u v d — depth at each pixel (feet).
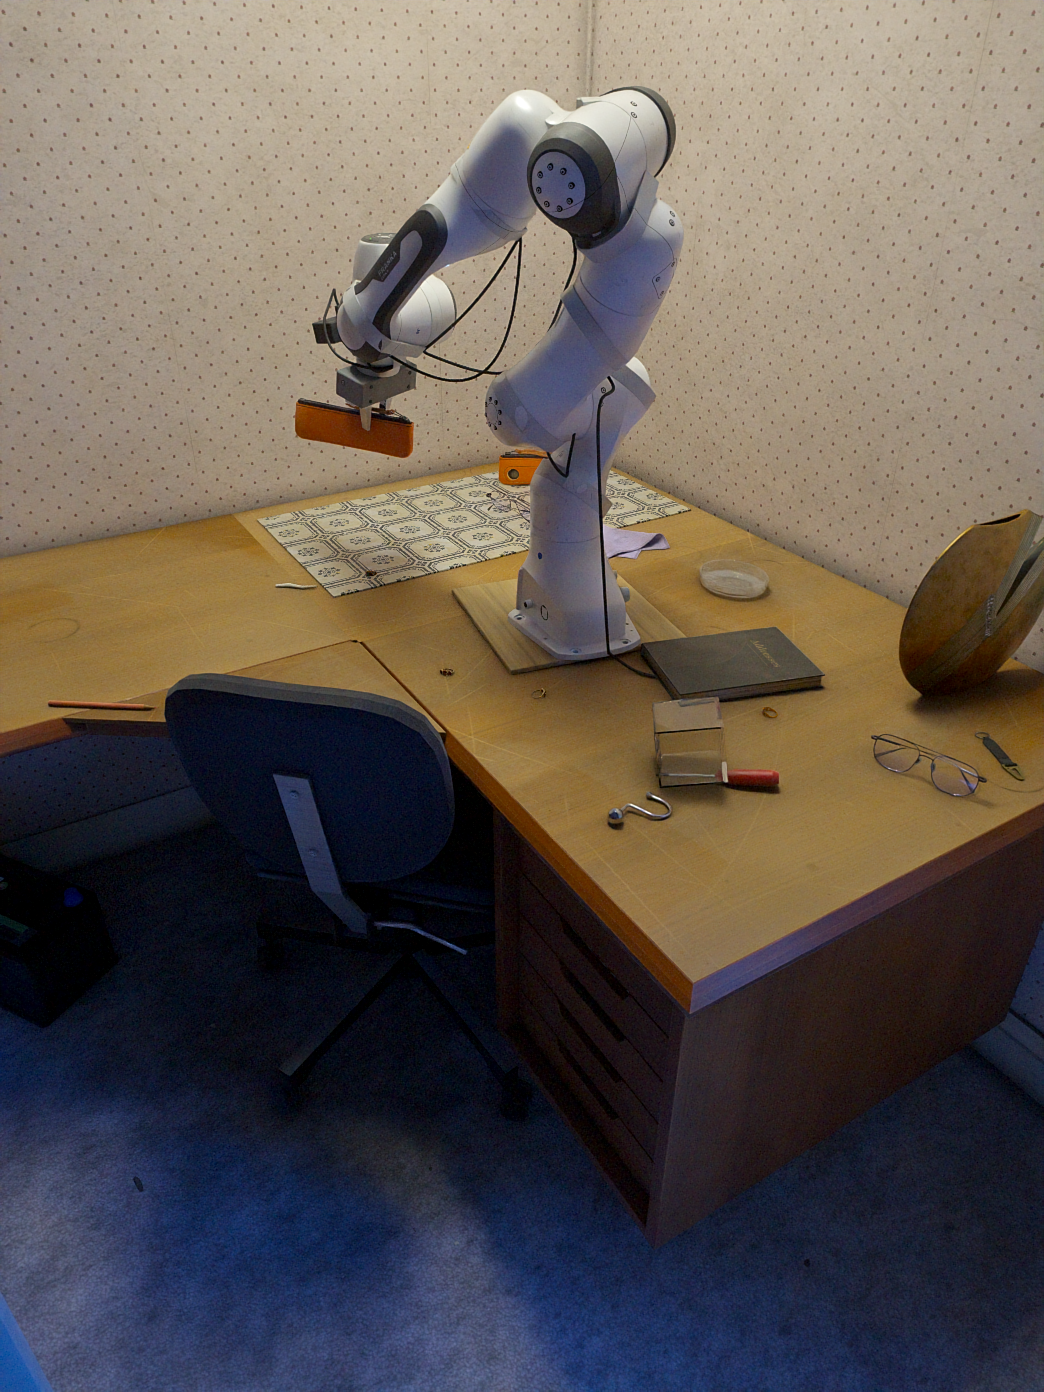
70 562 5.666
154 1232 4.705
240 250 5.666
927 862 3.456
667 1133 3.653
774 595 5.283
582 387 4.156
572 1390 4.130
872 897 3.330
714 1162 3.971
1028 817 3.701
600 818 3.666
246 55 5.244
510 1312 4.394
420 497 6.538
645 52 5.777
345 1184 4.910
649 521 6.194
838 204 4.914
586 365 4.084
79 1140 5.119
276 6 5.214
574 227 3.567
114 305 5.458
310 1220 4.754
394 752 3.623
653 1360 4.227
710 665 4.497
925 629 4.125
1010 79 4.036
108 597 5.273
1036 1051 5.222
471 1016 5.295
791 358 5.451
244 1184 4.911
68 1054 5.577
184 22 5.037
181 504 6.158
